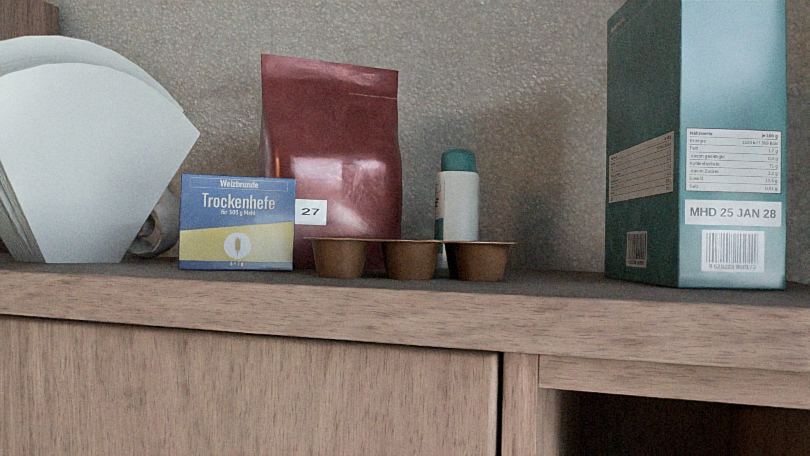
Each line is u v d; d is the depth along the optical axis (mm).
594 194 620
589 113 625
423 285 340
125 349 363
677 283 361
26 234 479
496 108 652
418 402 311
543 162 636
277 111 518
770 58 365
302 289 320
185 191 436
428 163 671
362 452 319
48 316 367
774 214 363
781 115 365
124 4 795
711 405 559
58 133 483
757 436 434
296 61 539
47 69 471
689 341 266
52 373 378
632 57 437
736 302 273
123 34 793
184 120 575
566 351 281
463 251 388
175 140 569
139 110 537
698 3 365
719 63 364
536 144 639
